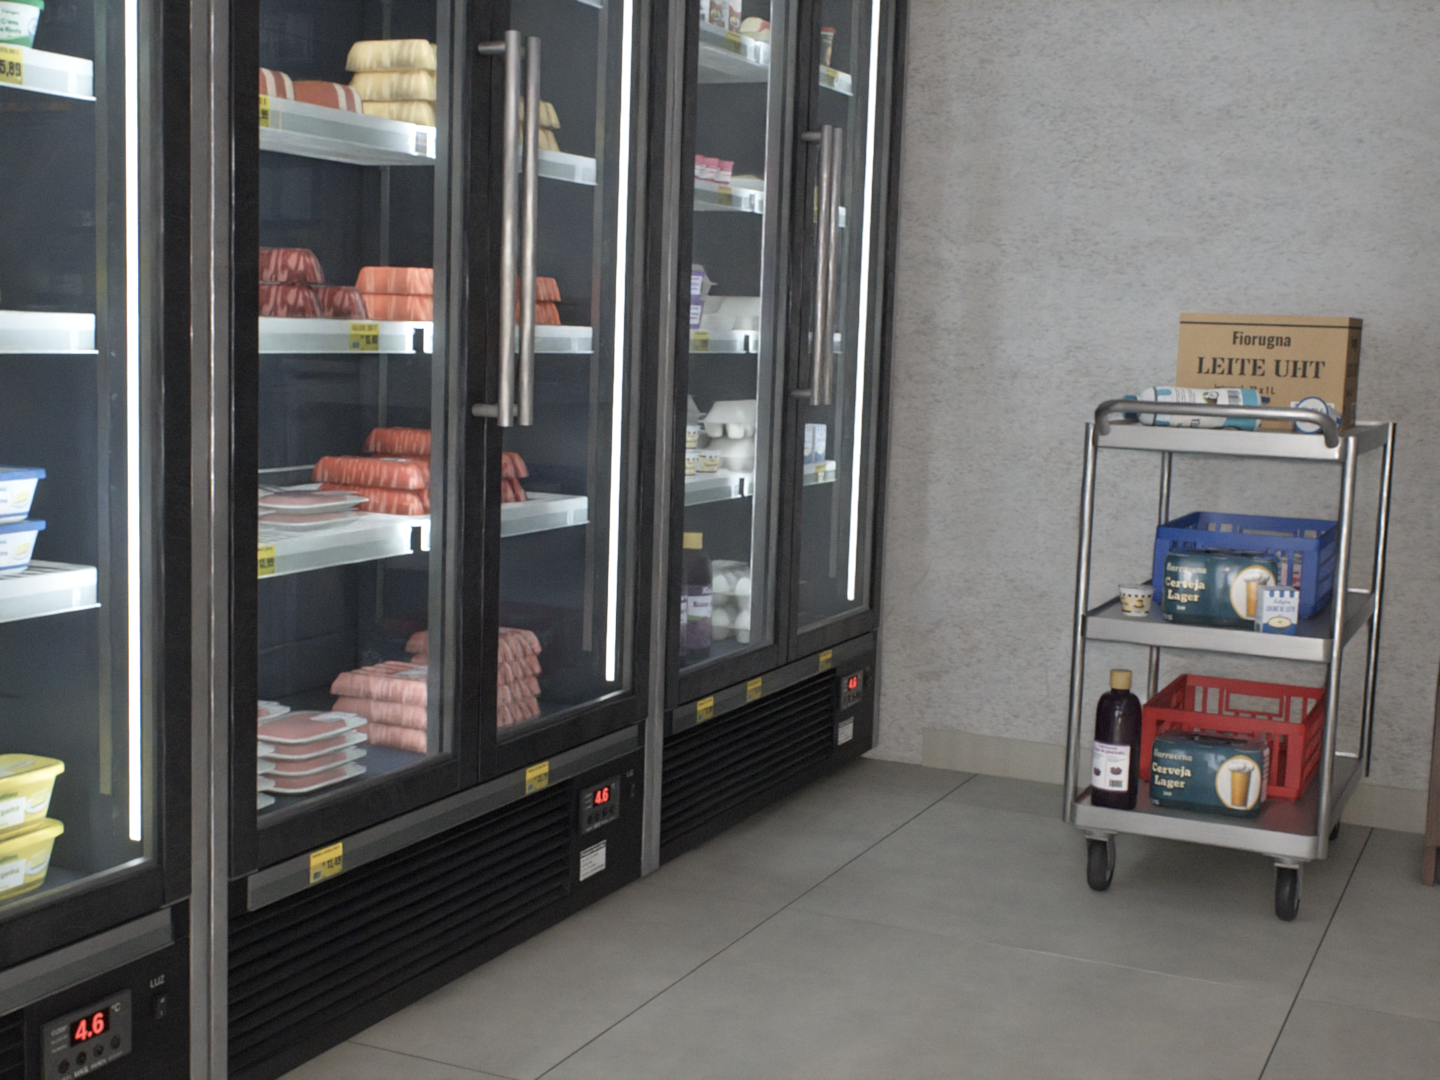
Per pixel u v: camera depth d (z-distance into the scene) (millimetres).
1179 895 3389
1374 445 3480
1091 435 3272
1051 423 4126
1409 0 3737
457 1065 2513
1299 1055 2649
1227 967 3009
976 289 4168
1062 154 4058
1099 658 4132
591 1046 2593
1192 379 3595
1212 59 3907
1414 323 3791
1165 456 3898
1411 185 3768
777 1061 2562
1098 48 4004
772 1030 2674
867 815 3871
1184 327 3592
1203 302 3963
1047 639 4178
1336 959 3067
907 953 3024
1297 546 3408
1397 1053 2669
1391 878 3544
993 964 2985
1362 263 3822
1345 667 3914
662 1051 2584
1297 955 3080
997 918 3220
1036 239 4100
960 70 4135
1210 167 3930
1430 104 3739
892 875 3452
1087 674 4147
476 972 2869
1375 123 3785
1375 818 3912
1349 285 3837
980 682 4254
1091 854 3364
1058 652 4170
